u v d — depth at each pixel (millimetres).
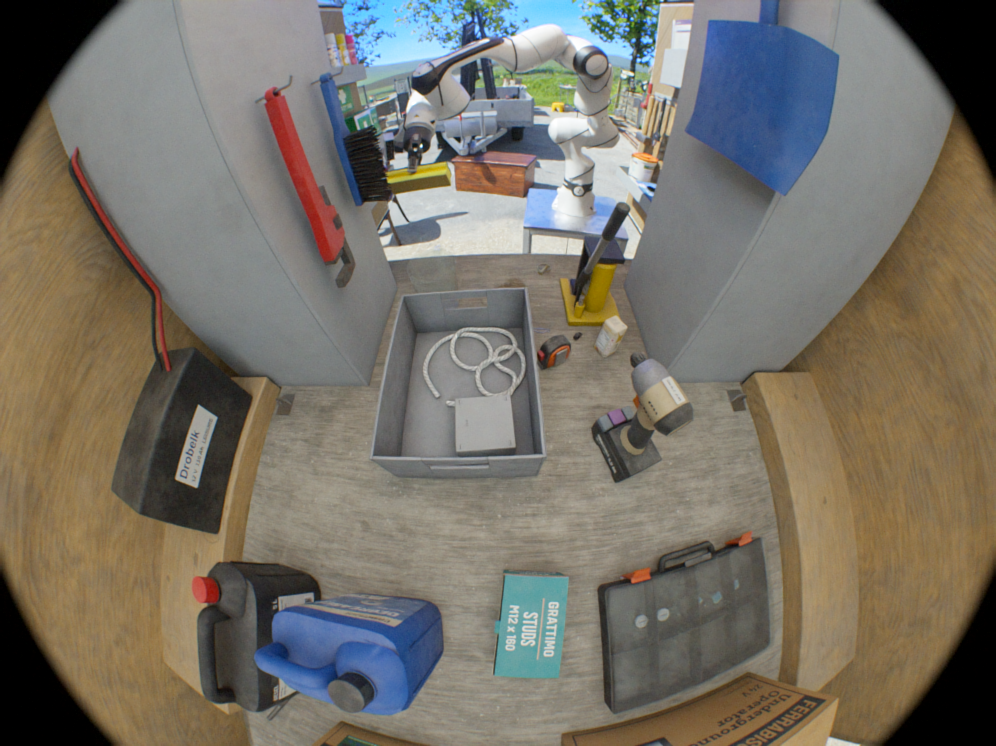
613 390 629
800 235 256
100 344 240
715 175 327
